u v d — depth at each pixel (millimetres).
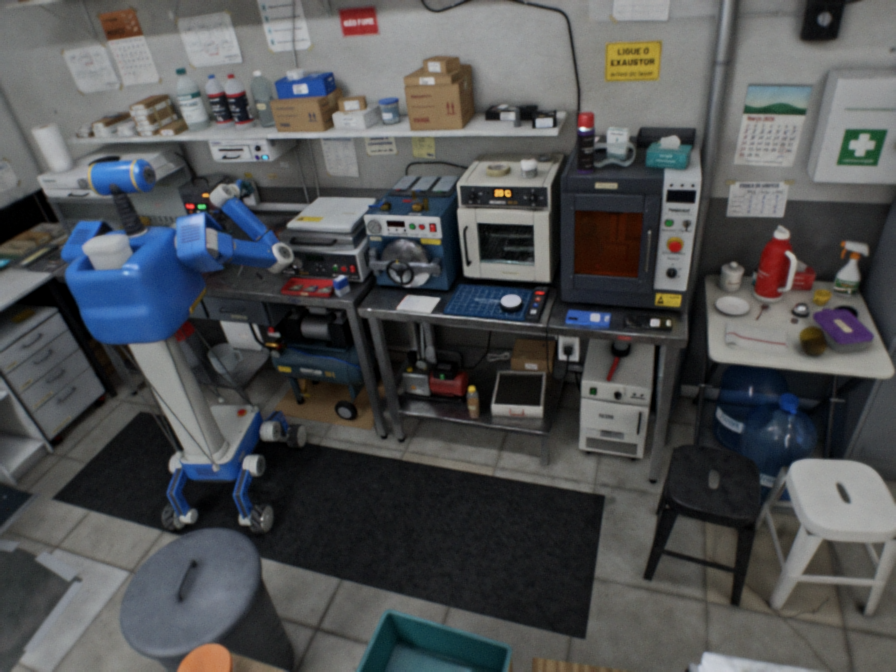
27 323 2878
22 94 3083
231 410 2647
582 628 2002
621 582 2128
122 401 3342
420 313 2281
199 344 3183
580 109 2255
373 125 2397
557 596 2109
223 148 2582
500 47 2211
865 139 1890
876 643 1838
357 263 2401
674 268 1998
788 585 1898
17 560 2480
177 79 2732
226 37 2527
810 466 1922
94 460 2953
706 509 1835
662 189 1853
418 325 3177
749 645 1889
